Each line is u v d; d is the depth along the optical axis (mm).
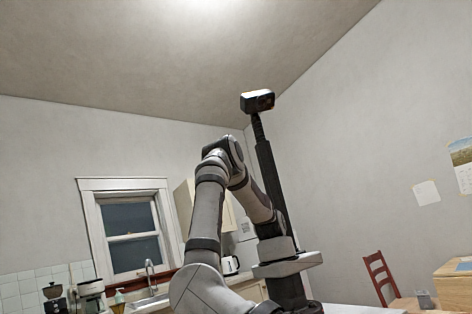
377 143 1988
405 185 1872
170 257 2443
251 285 2135
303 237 2750
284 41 1996
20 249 1759
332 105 2249
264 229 622
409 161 1828
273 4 1663
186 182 2235
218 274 226
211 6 1581
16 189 1815
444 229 1719
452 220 1677
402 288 1996
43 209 1883
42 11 1391
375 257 1928
